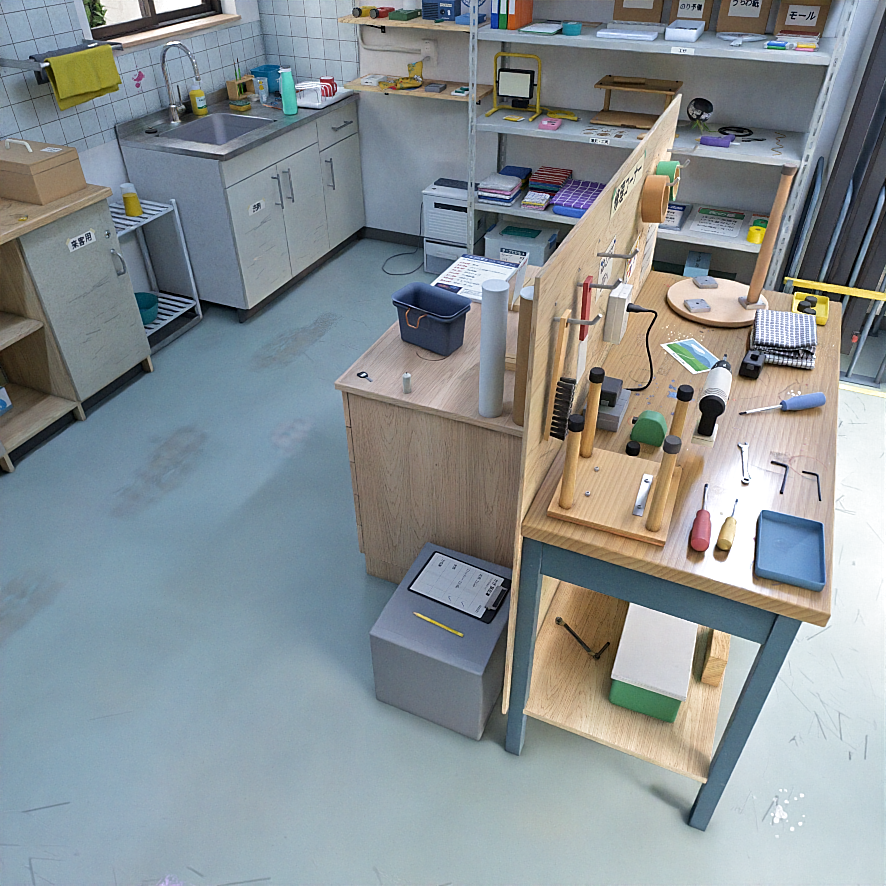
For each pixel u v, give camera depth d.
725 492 1.440
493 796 1.819
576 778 1.854
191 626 2.234
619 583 1.396
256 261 3.603
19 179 2.667
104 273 2.956
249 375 3.342
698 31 2.992
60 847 1.730
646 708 1.732
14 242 2.585
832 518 1.381
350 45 3.918
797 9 3.007
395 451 2.009
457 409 1.837
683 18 3.187
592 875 1.675
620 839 1.737
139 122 3.437
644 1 3.210
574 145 3.741
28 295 2.727
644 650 1.746
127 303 3.106
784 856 1.705
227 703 2.026
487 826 1.762
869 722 1.971
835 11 3.007
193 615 2.267
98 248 2.899
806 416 1.638
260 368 3.389
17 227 2.536
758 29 3.100
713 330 1.943
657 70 3.395
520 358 1.671
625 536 1.344
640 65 3.411
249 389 3.252
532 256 3.779
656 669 1.705
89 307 2.929
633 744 1.693
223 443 2.946
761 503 1.414
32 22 2.868
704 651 1.892
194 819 1.779
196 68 3.357
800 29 3.041
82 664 2.129
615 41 3.001
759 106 3.310
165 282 3.779
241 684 2.074
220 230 3.425
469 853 1.714
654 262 3.797
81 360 2.958
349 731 1.959
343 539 2.520
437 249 4.067
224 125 3.739
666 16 3.259
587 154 3.740
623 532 1.340
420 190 4.243
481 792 1.827
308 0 3.872
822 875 1.673
